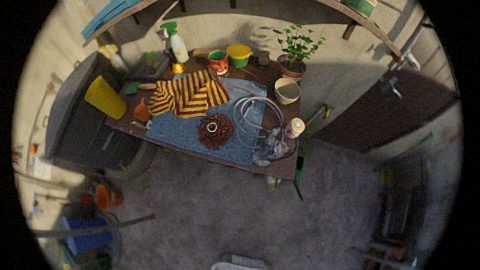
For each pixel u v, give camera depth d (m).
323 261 0.822
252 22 0.407
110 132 0.659
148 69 0.579
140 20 0.381
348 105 0.652
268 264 0.806
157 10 0.345
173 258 0.881
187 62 0.576
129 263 0.763
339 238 0.900
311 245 0.916
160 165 1.203
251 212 1.065
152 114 0.463
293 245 0.935
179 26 0.457
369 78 0.400
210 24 0.445
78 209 0.641
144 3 0.143
